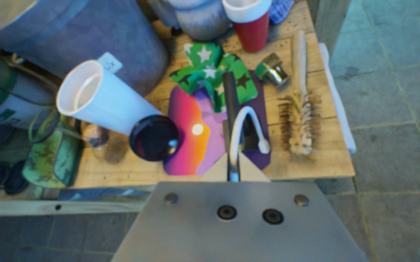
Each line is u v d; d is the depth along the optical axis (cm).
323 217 7.2
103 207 65.5
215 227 7.0
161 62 46.5
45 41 29.0
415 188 90.5
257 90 38.1
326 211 7.4
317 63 36.5
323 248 6.0
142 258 6.0
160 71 46.7
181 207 8.1
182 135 39.8
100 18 31.1
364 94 113.0
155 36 44.6
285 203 8.0
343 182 100.4
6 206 42.2
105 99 27.0
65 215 149.9
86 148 47.7
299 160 31.2
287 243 6.3
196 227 7.1
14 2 25.9
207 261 5.8
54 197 56.2
